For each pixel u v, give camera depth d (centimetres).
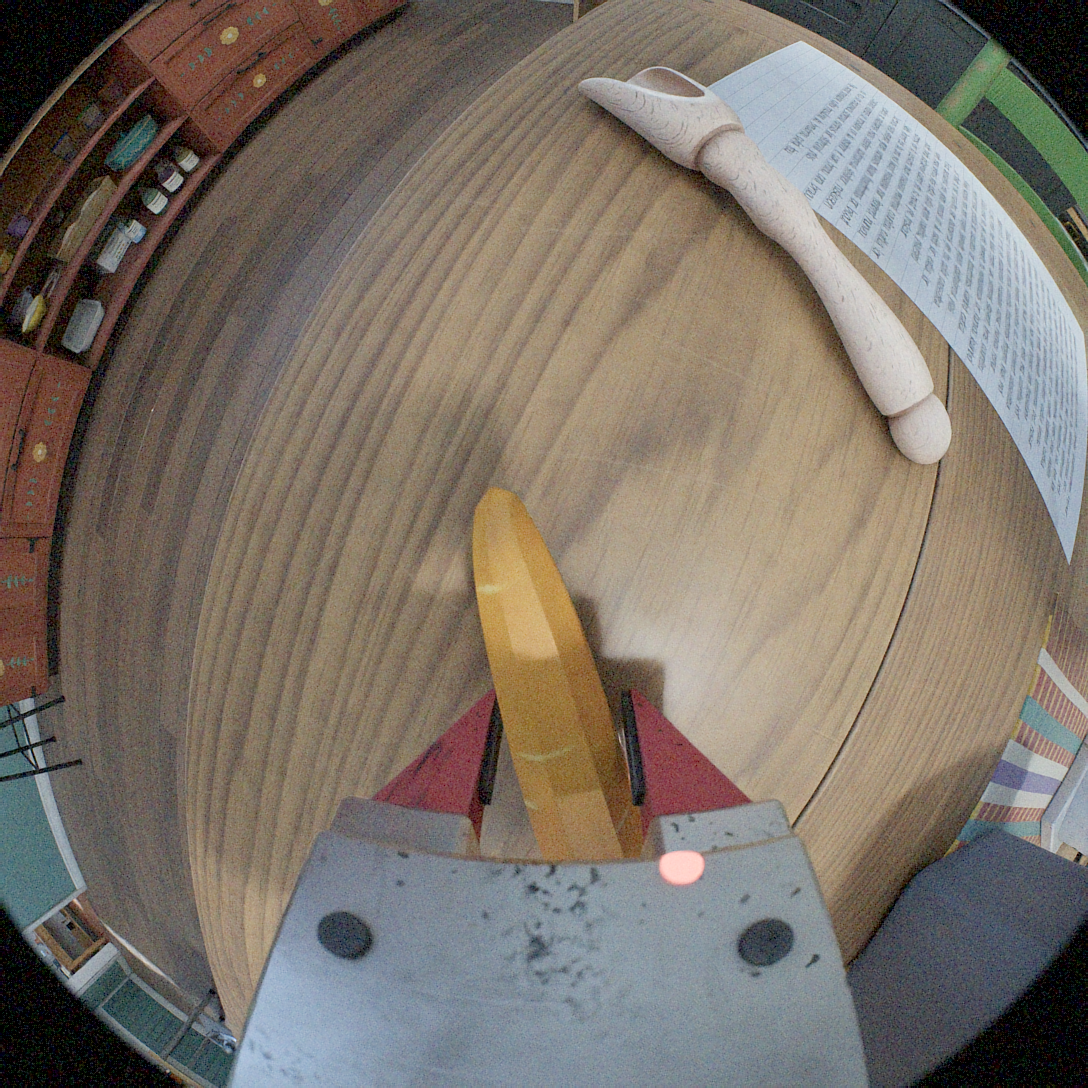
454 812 6.5
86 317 76.6
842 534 11.0
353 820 6.0
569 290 11.0
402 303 11.1
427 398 11.1
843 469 11.0
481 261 11.1
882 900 10.9
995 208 10.8
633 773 7.9
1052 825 8.9
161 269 86.9
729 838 5.6
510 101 11.1
